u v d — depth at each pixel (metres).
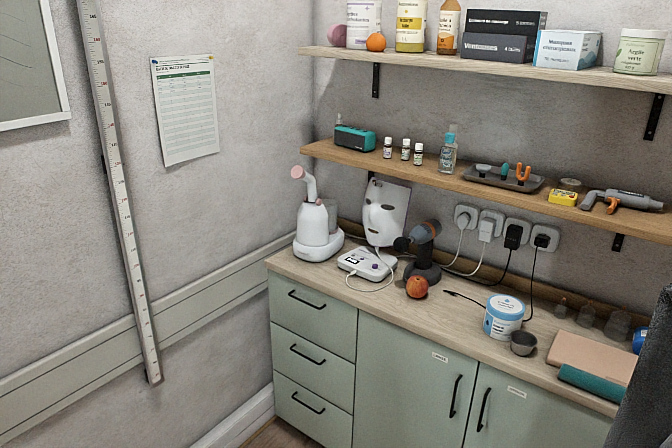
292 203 1.877
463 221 1.540
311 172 1.922
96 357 1.315
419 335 1.365
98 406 1.386
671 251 1.240
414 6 1.301
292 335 1.736
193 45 1.323
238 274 1.703
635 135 1.205
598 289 1.393
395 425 1.557
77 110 1.115
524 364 1.205
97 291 1.286
